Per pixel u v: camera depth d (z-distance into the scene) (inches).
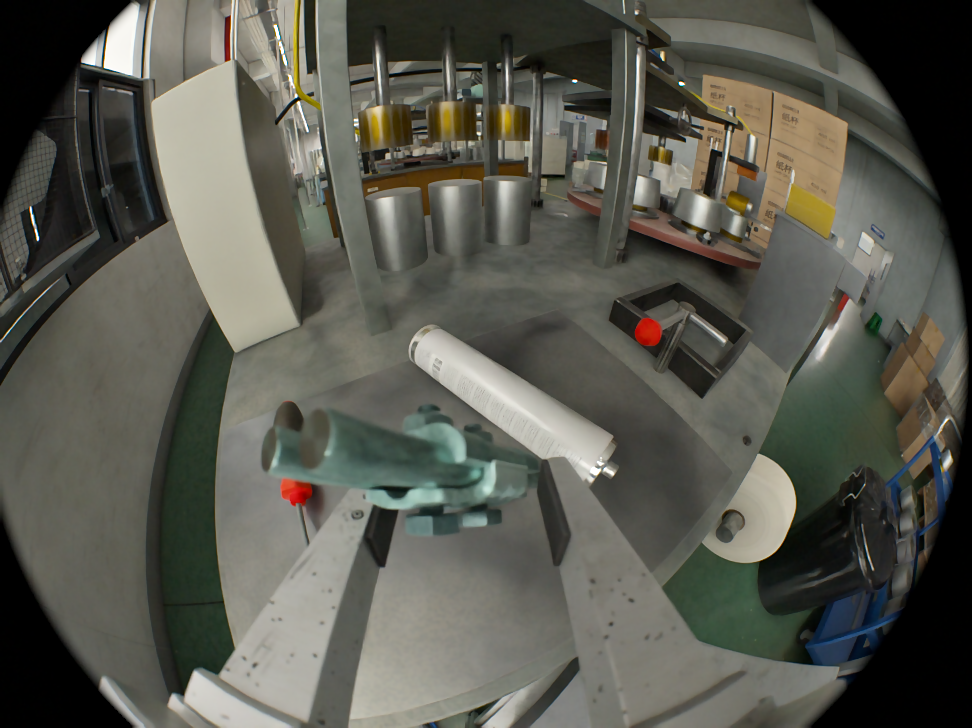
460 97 82.30
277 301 14.68
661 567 6.43
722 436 9.66
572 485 3.04
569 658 4.84
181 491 34.14
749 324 14.19
